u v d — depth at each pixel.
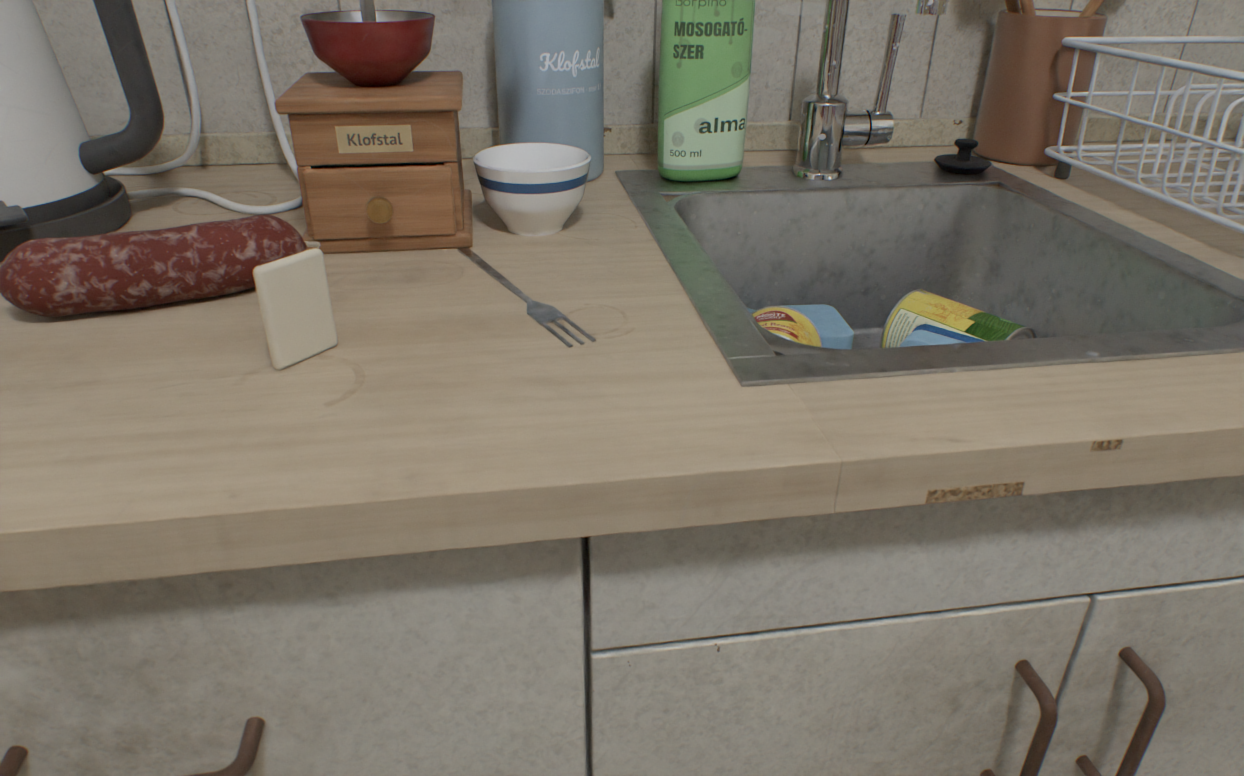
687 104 0.745
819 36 0.869
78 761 0.421
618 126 0.871
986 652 0.502
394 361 0.462
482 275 0.577
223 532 0.346
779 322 0.677
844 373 0.449
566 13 0.704
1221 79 0.620
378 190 0.590
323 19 0.613
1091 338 0.492
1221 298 0.559
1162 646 0.527
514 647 0.432
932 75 0.907
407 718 0.444
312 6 0.781
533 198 0.619
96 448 0.382
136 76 0.605
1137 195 0.775
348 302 0.533
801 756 0.520
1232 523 0.483
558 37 0.711
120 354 0.465
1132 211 0.730
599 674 0.457
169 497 0.351
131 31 0.594
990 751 0.550
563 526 0.373
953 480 0.398
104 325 0.498
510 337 0.490
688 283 0.560
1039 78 0.823
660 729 0.487
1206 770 0.603
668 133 0.762
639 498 0.373
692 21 0.713
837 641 0.476
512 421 0.408
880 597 0.465
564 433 0.399
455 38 0.813
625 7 0.825
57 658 0.389
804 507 0.391
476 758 0.467
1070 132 0.852
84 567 0.343
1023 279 0.760
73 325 0.498
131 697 0.407
